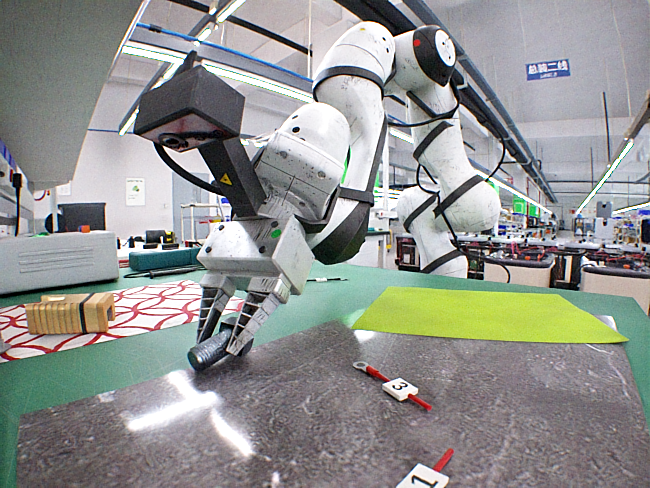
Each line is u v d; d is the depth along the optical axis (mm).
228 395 179
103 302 267
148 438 129
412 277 584
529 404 157
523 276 1517
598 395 152
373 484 111
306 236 303
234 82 6028
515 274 1547
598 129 7706
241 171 227
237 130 192
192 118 166
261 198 254
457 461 121
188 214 6854
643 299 1103
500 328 287
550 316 311
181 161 6568
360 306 394
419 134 614
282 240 230
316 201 256
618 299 366
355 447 135
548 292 434
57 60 344
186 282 533
